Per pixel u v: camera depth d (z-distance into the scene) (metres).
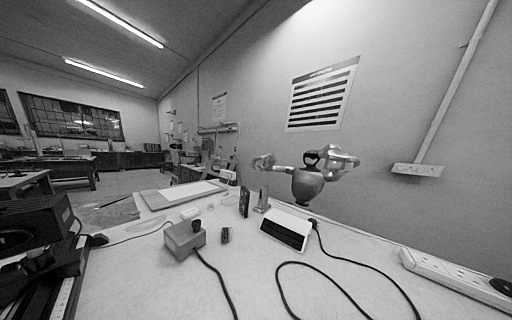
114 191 2.146
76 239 0.280
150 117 4.258
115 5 1.417
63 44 2.054
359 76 0.824
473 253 0.625
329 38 0.906
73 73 2.940
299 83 1.081
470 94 0.580
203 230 0.332
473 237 0.619
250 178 1.643
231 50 1.590
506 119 0.534
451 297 0.248
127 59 2.325
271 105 1.297
